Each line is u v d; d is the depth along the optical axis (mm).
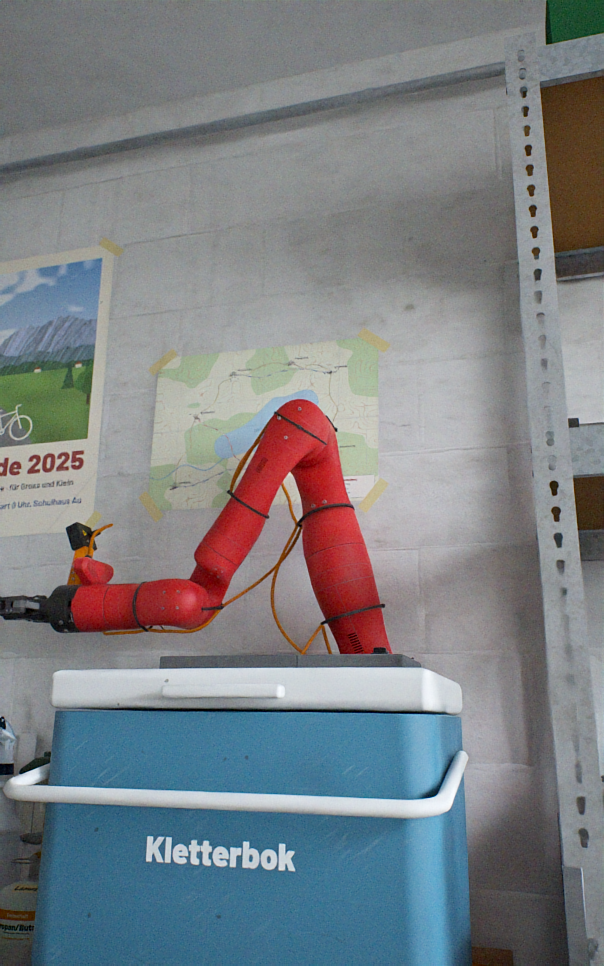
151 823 745
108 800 707
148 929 719
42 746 1354
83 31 1513
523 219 854
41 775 801
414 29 1499
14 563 1471
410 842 679
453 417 1311
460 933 779
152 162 1648
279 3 1448
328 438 1205
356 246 1455
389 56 1554
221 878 713
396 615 1247
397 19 1478
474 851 1125
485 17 1471
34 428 1540
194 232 1567
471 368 1327
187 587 1163
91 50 1555
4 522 1499
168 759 757
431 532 1267
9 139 1785
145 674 789
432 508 1278
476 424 1297
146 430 1473
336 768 712
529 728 1150
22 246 1685
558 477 768
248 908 700
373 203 1470
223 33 1513
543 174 863
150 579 1383
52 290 1624
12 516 1498
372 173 1489
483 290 1360
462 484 1276
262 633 1301
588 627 1165
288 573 1317
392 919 666
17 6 1462
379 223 1455
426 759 702
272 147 1571
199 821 733
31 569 1457
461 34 1508
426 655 1218
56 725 805
